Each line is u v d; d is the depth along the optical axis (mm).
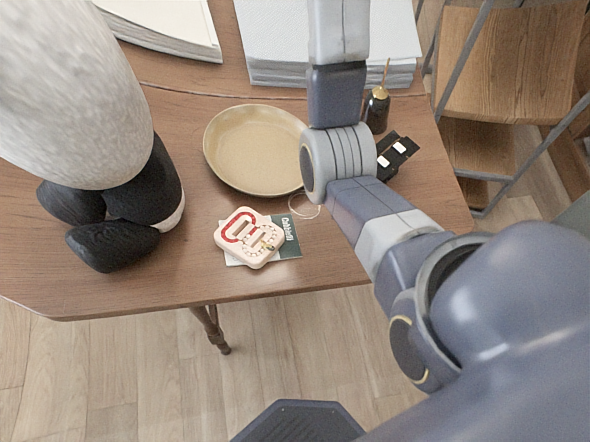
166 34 723
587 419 130
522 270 181
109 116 402
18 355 1206
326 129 402
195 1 760
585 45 1847
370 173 421
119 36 726
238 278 604
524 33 1401
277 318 1385
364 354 1387
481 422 127
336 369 1346
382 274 310
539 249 184
